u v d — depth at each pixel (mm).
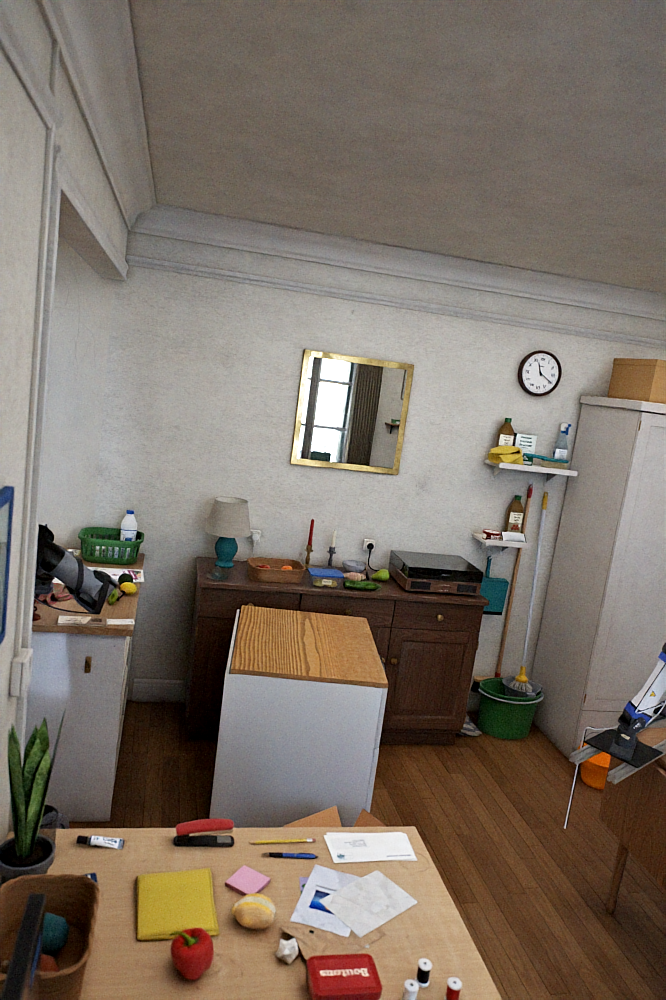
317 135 2209
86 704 2940
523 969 2559
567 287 4126
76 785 2996
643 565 3947
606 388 4350
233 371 3899
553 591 4437
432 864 1884
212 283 3794
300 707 2857
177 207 3570
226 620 3666
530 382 4223
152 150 2620
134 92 2007
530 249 3461
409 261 3927
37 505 1665
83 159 1983
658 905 2989
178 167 2810
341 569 4158
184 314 3795
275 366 3938
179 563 4038
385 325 4015
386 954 1568
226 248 3775
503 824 3410
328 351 3980
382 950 1578
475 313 4083
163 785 3359
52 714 2920
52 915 1457
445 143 2127
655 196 2367
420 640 3902
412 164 2372
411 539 4285
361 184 2702
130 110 2117
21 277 1362
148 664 4111
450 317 4079
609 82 1590
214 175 2859
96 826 3013
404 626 3868
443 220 3104
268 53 1674
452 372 4142
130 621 2968
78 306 3686
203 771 3516
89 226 2133
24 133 1278
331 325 3957
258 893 1628
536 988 2484
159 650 4109
